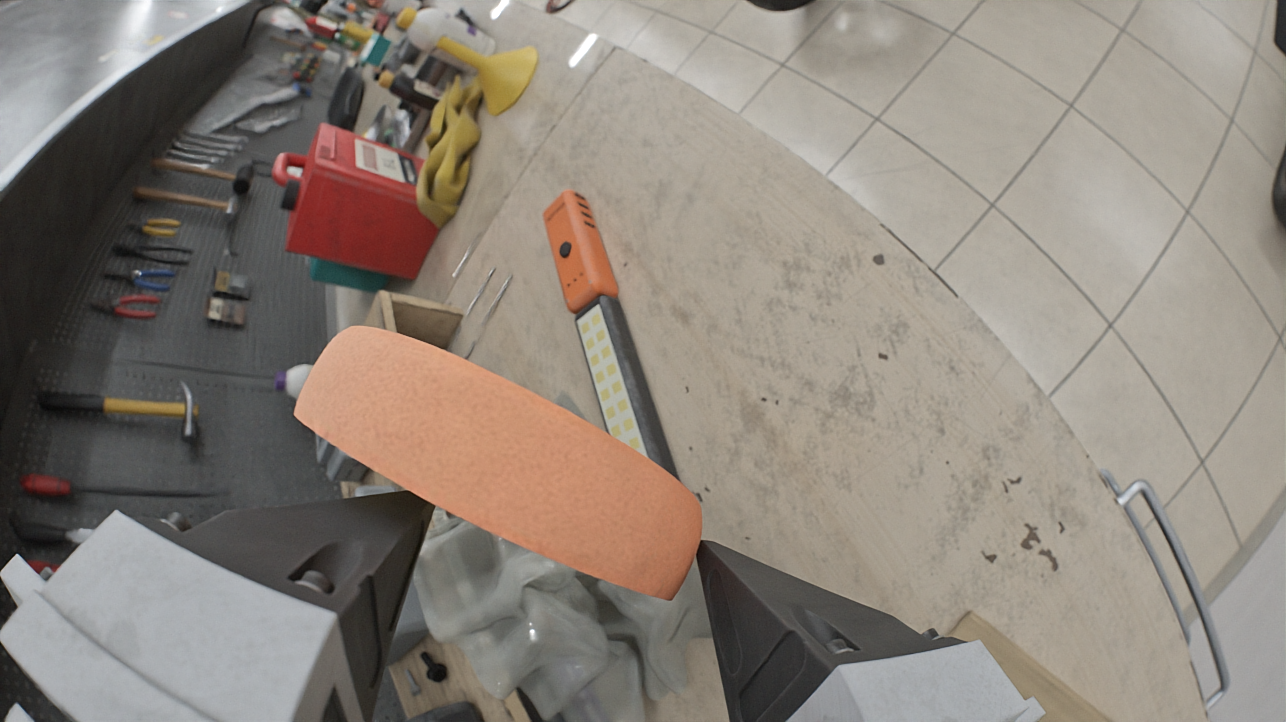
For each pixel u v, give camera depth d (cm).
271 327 83.0
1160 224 52.3
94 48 33.9
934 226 93.3
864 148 106.0
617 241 38.5
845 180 109.5
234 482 57.4
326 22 249.2
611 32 182.5
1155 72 45.0
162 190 75.4
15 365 27.1
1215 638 8.6
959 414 20.6
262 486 61.1
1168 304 51.9
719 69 140.0
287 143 131.8
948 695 5.2
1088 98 62.2
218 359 68.0
